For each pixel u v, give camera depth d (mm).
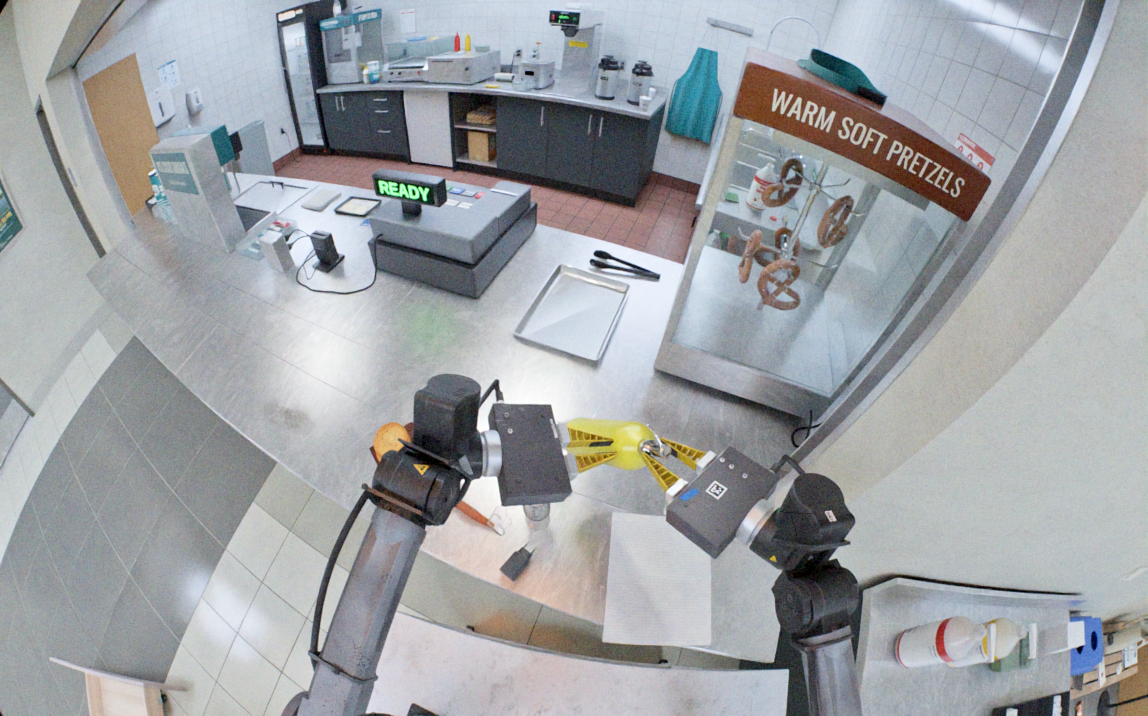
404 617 603
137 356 1780
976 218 650
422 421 378
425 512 336
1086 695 809
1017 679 555
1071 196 214
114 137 1328
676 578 756
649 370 1095
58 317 1323
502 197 1223
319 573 1368
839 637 284
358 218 1411
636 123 2834
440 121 3244
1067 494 381
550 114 2958
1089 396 265
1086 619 670
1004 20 431
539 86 2931
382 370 983
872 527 620
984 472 424
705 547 419
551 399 1000
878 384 601
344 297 1130
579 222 3220
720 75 2873
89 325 1709
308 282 1155
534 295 1224
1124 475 293
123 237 1232
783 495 861
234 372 893
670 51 2840
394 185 1021
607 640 673
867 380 659
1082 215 201
